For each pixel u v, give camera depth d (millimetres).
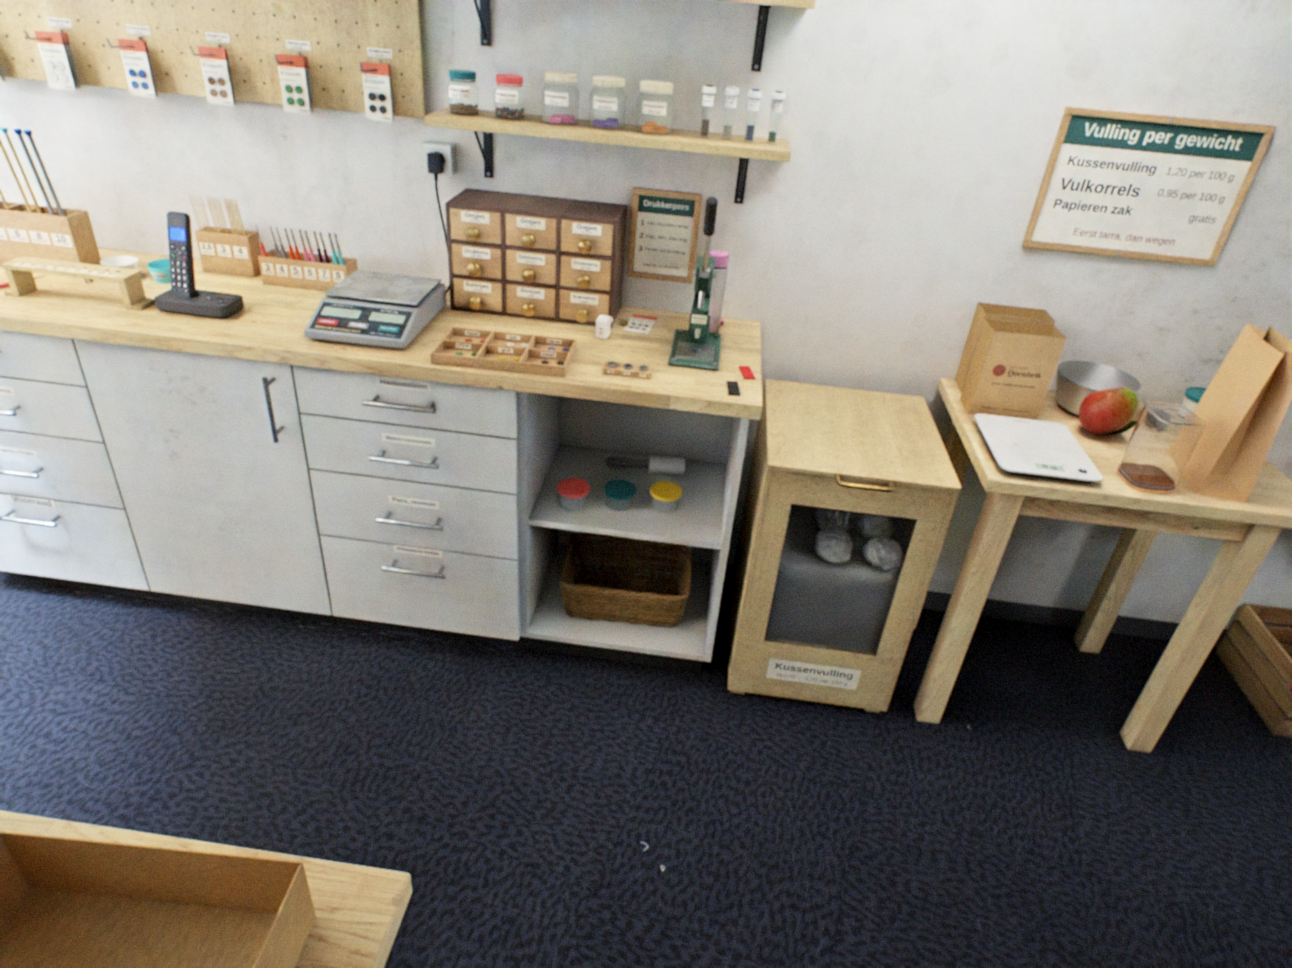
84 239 2093
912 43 1832
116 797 1840
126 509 2147
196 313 1929
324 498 2056
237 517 2119
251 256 2164
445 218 2154
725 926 1693
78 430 2032
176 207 2221
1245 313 2051
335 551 2141
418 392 1869
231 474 2050
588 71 1935
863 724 2191
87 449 2060
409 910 1672
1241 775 2139
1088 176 1924
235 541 2162
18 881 745
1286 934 1771
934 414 2284
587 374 1825
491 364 1799
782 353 2242
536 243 1982
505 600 2163
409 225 2174
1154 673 2106
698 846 1845
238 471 2042
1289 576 2423
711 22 1854
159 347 1850
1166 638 2581
